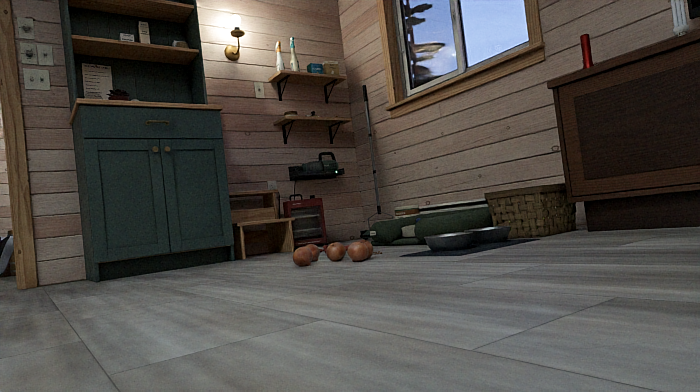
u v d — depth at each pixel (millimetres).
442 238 1611
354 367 491
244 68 3330
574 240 1573
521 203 1884
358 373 471
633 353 442
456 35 2955
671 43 1545
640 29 2042
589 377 395
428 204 3156
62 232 2622
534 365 437
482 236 1738
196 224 2598
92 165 2341
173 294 1375
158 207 2491
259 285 1337
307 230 3233
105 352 712
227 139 3204
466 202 2802
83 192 2477
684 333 485
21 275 2490
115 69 2848
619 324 540
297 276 1455
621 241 1385
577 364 428
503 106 2622
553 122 2388
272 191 3110
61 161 2655
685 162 1544
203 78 2898
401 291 938
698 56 1502
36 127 2610
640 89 1637
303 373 492
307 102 3591
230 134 3220
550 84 1889
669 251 1075
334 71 3569
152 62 2973
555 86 1874
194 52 2897
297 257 1763
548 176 2431
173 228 2522
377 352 535
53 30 2704
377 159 3571
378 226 2437
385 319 701
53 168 2630
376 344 569
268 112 3398
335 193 3652
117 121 2425
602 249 1246
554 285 817
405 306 782
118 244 2374
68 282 2604
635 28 2057
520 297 748
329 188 3621
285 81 3464
